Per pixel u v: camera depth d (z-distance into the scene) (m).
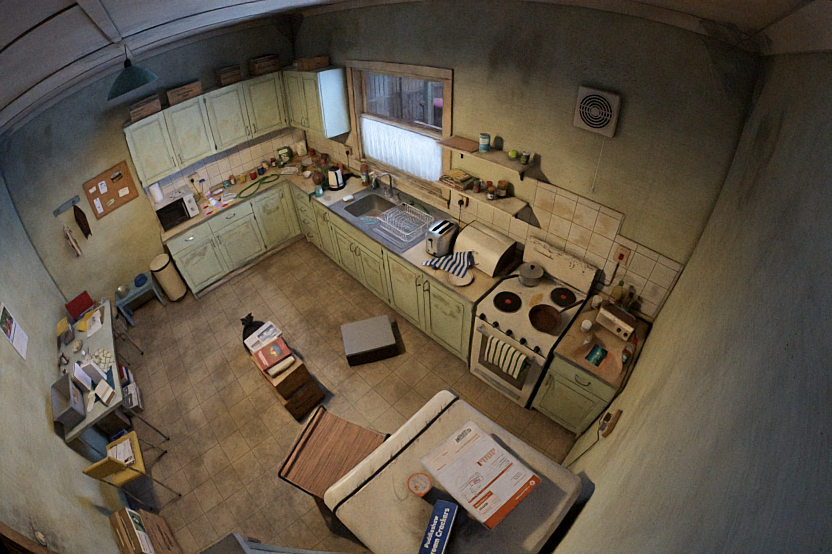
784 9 0.356
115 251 2.479
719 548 0.157
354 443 1.632
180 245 2.740
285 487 1.764
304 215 3.655
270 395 2.369
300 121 3.324
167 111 2.312
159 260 2.808
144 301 2.951
